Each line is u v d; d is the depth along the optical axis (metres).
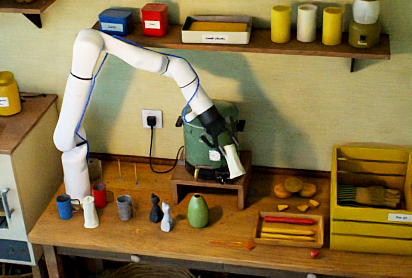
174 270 2.977
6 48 2.761
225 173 2.515
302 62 2.550
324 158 2.747
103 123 2.861
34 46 2.731
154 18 2.424
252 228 2.515
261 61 2.580
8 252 2.748
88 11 2.607
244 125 2.536
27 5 2.494
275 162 2.800
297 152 2.756
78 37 2.251
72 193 2.632
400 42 2.440
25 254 2.736
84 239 2.486
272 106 2.670
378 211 2.283
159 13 2.409
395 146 2.659
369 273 2.293
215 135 2.342
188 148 2.542
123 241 2.470
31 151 2.641
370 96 2.570
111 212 2.622
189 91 2.309
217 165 2.533
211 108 2.322
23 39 2.724
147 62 2.282
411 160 2.536
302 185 2.696
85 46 2.220
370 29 2.287
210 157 2.505
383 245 2.352
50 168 2.833
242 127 2.512
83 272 3.333
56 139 2.506
